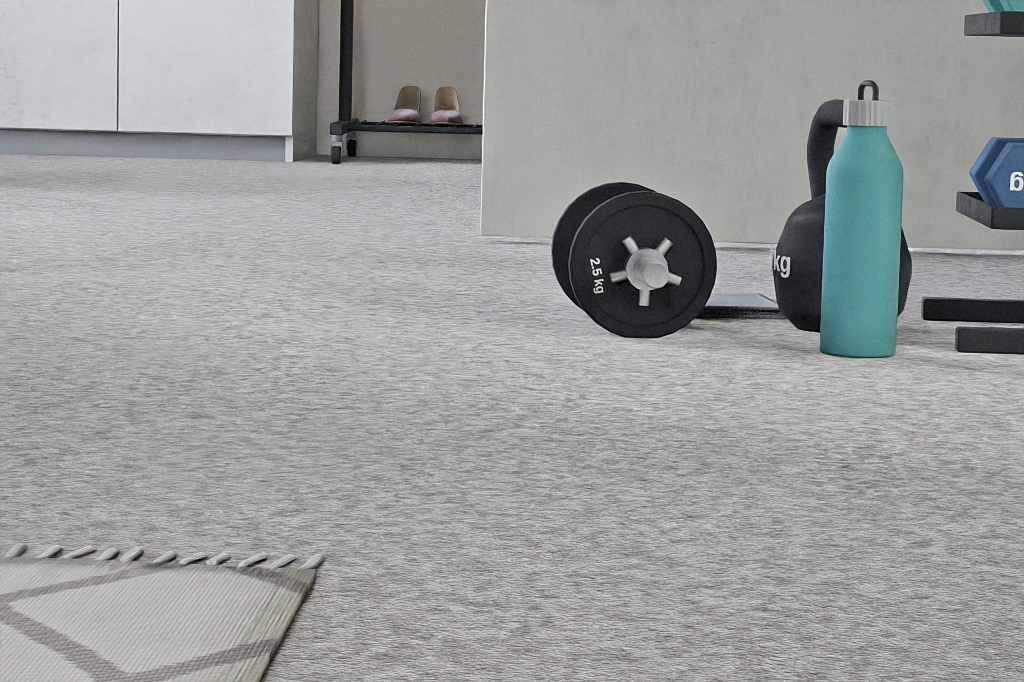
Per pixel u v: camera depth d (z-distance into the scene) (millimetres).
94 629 1198
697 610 1300
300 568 1358
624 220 2515
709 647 1220
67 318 2572
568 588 1345
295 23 6022
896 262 2411
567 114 3692
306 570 1346
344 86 6192
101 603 1254
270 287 2953
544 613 1284
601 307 2523
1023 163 2500
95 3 6010
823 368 2323
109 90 6032
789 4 3670
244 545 1437
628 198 2510
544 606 1300
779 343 2515
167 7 6003
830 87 3683
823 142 2690
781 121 3689
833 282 2411
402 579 1357
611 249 2517
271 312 2680
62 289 2866
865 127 2398
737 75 3682
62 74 6033
